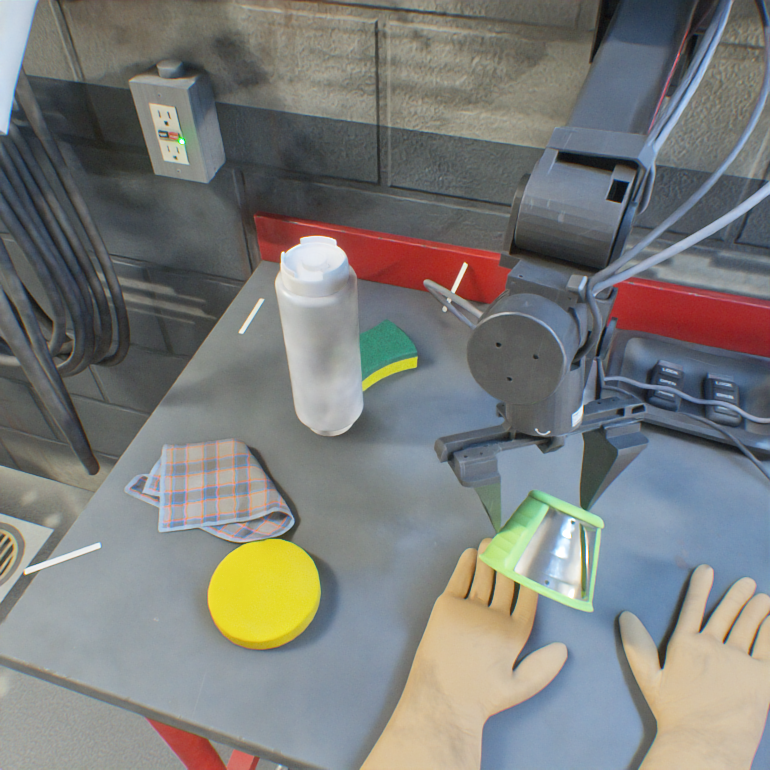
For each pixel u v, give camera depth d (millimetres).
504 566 526
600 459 541
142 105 803
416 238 890
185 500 697
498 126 750
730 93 658
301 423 772
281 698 569
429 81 738
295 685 576
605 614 617
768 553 657
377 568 649
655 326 855
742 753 508
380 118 786
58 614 620
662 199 753
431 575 644
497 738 547
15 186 897
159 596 631
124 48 821
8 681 1437
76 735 1364
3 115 620
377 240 891
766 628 590
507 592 611
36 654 595
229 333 874
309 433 762
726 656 552
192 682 578
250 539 654
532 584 512
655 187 746
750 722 520
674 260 801
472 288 900
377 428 766
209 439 757
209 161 849
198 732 572
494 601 607
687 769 497
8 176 886
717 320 822
